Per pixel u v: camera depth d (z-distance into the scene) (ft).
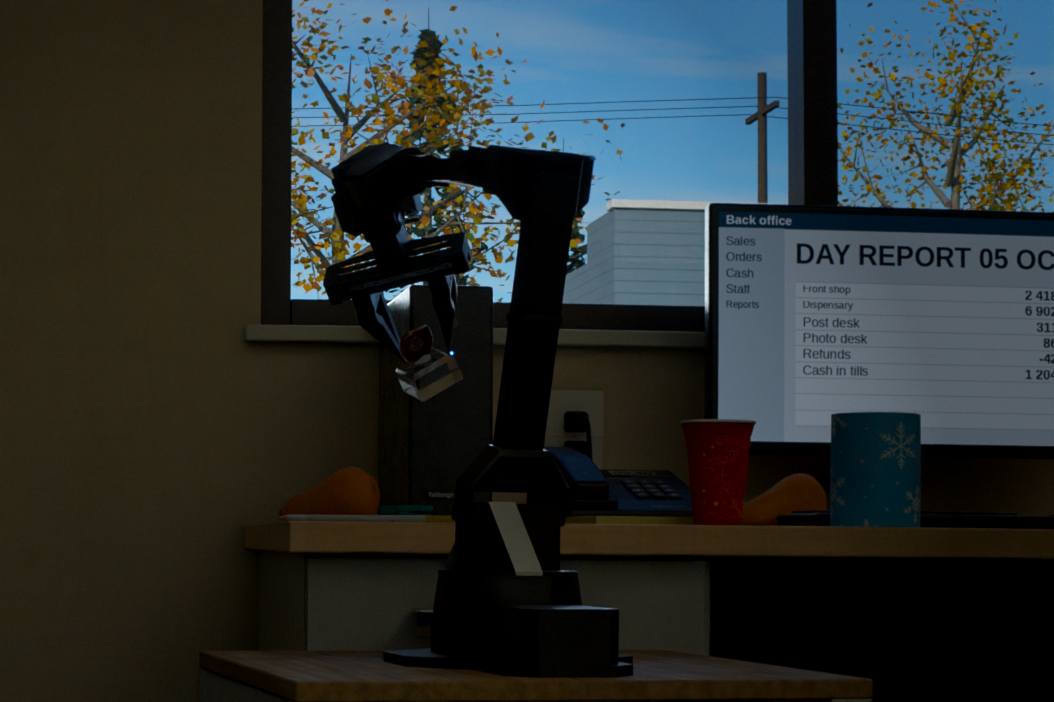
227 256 9.908
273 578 9.124
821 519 8.266
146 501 9.920
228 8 9.880
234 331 9.918
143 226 9.888
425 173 6.922
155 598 9.932
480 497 8.819
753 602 10.005
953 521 8.308
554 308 6.463
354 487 8.762
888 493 7.819
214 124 9.891
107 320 9.892
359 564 7.723
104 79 9.864
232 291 9.913
